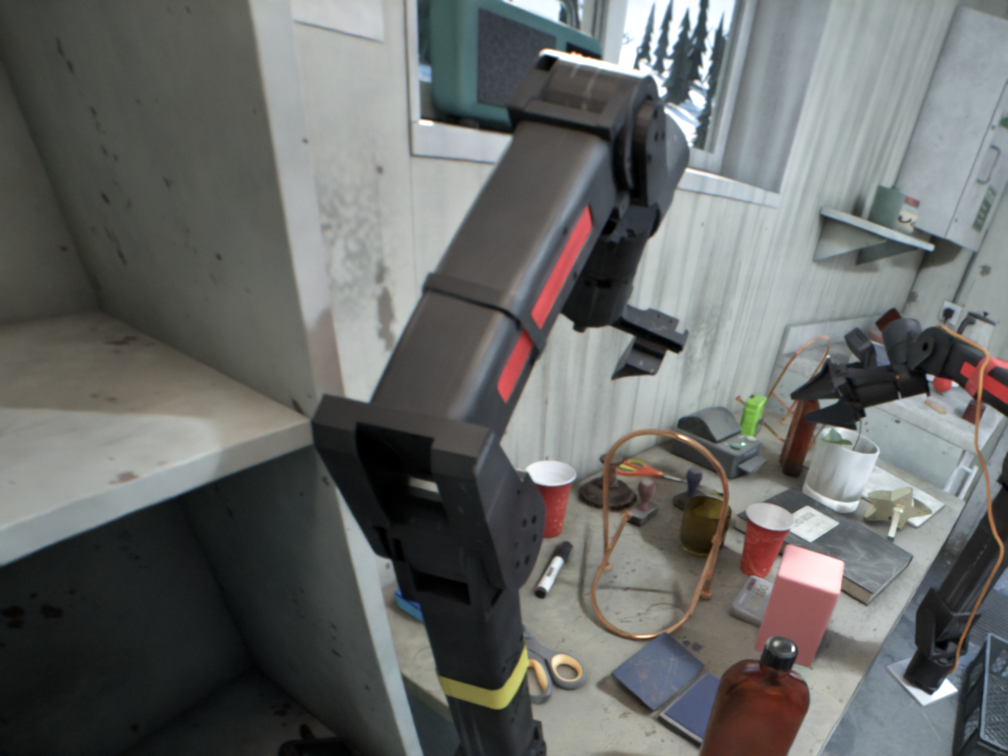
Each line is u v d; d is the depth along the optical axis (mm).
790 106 915
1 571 321
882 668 2154
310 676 511
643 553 953
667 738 724
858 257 1574
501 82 491
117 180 220
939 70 1237
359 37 346
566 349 818
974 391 689
